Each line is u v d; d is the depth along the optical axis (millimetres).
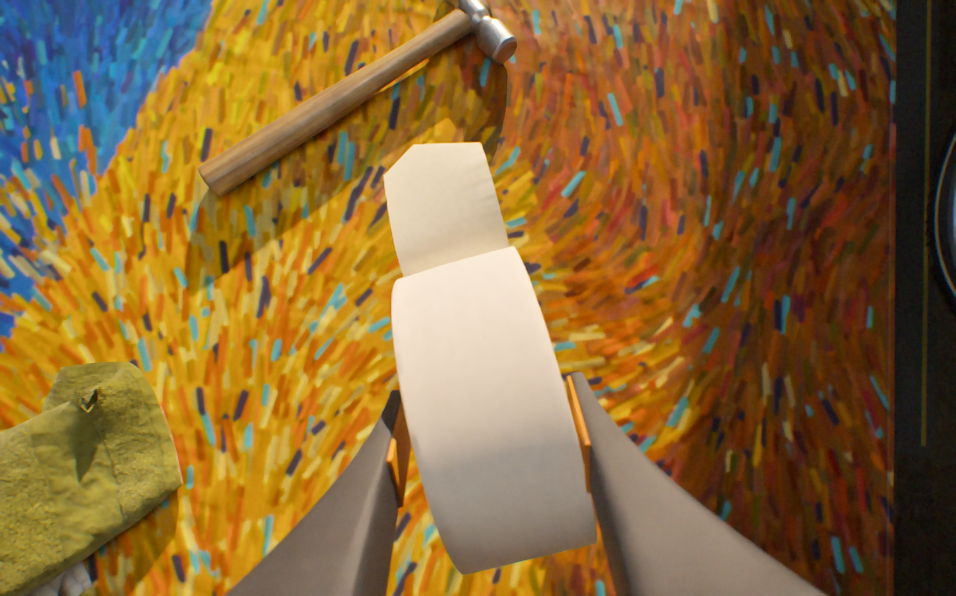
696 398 451
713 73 507
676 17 517
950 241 866
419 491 430
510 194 478
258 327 449
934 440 1158
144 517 420
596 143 490
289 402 439
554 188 481
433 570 420
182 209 466
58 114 477
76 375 427
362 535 102
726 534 92
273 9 504
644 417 447
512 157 485
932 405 1172
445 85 496
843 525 437
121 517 400
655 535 93
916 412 1168
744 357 459
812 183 491
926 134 1290
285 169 475
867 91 510
